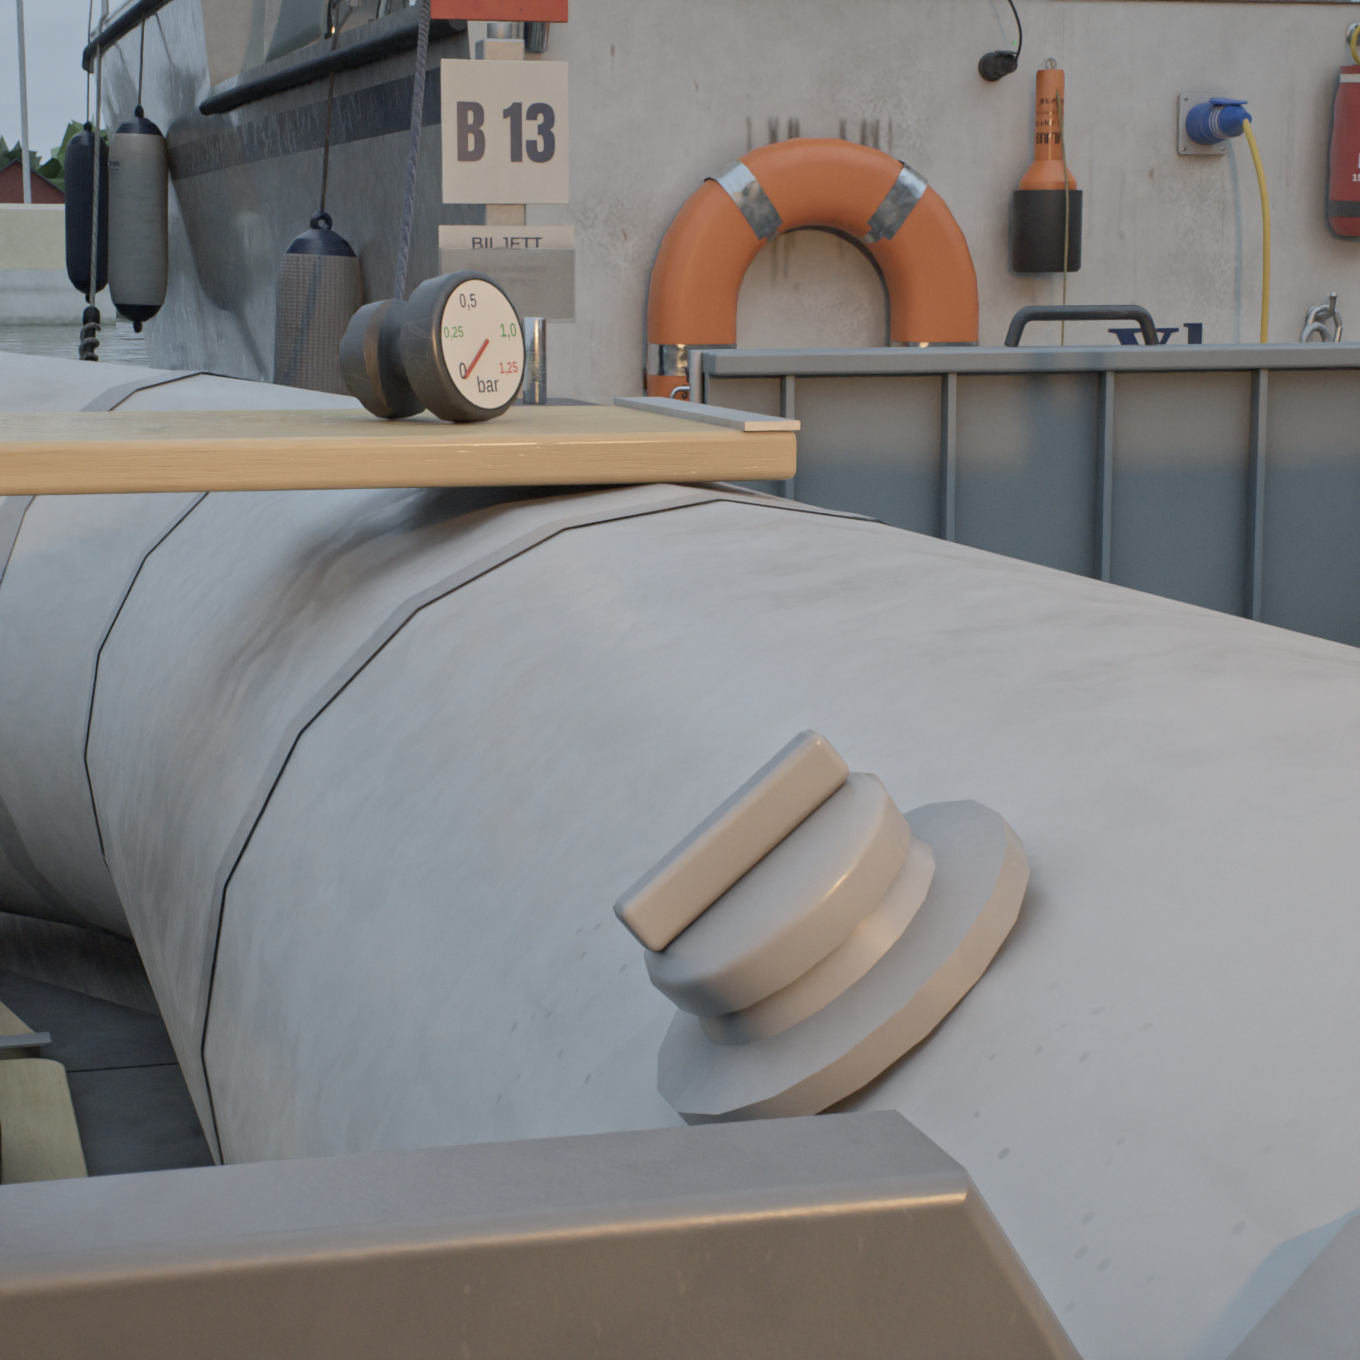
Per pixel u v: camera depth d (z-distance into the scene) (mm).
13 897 1656
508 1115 553
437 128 4260
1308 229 4391
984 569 728
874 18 4166
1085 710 532
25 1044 1465
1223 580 2626
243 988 833
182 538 1384
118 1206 263
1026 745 521
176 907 1008
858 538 796
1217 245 4355
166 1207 262
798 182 4042
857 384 2508
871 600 688
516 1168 273
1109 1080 386
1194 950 409
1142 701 532
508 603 844
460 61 2623
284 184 5555
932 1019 431
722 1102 444
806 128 4162
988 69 4193
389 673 864
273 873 840
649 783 613
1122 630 603
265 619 1075
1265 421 2596
